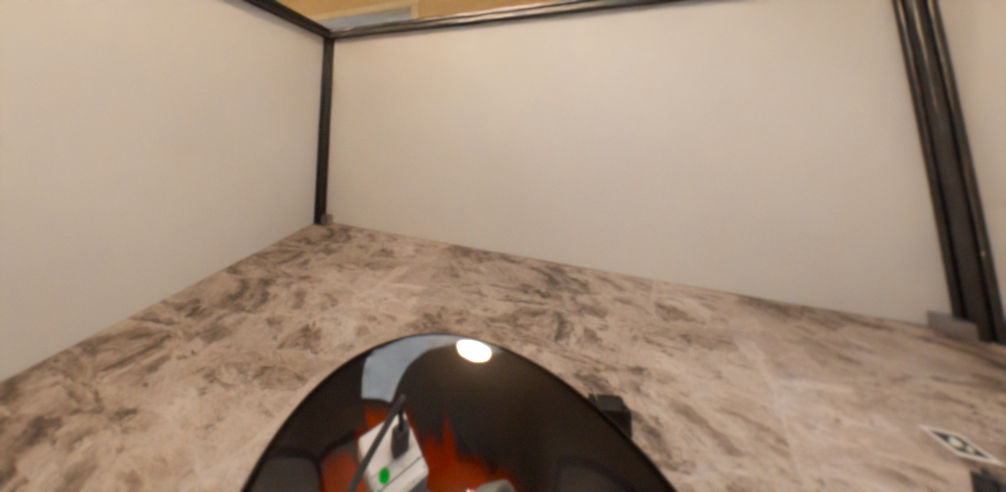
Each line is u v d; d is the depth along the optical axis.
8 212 0.462
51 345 0.500
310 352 0.525
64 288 0.518
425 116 1.102
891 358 0.518
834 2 0.721
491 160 0.991
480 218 0.981
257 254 0.903
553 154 0.921
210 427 0.392
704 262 0.754
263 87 0.964
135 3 0.633
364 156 1.181
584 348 0.544
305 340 0.554
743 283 0.721
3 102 0.461
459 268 0.839
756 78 0.760
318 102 1.245
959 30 0.602
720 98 0.783
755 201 0.732
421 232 1.052
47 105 0.506
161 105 0.676
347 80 1.260
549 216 0.904
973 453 0.362
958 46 0.604
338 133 1.243
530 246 0.913
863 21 0.698
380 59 1.209
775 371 0.492
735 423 0.405
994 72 0.558
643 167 0.829
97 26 0.572
